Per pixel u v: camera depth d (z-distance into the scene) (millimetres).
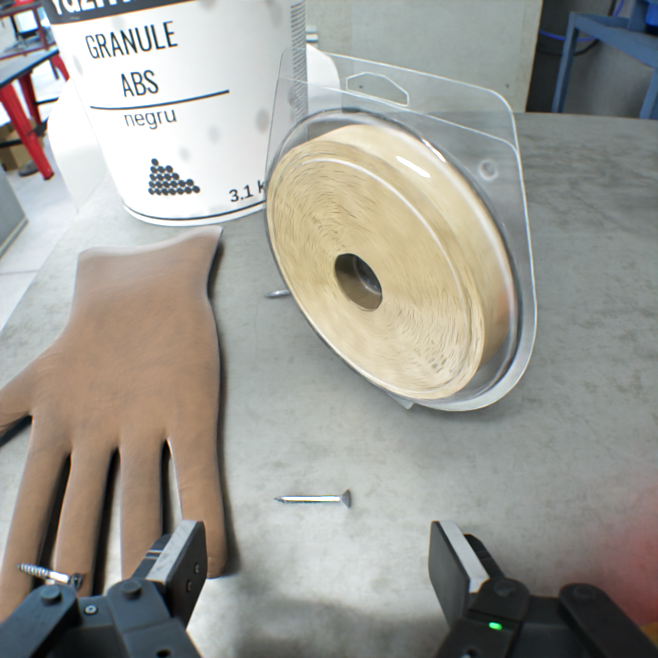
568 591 93
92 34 230
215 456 192
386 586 157
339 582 159
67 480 194
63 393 215
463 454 193
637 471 177
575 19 1006
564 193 340
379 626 147
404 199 133
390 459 194
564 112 2009
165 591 104
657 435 188
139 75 247
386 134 141
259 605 155
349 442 202
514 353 144
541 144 406
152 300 249
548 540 162
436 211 126
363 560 165
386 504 180
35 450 193
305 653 142
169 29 229
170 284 257
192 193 313
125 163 303
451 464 190
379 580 159
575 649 86
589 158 384
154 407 207
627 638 74
